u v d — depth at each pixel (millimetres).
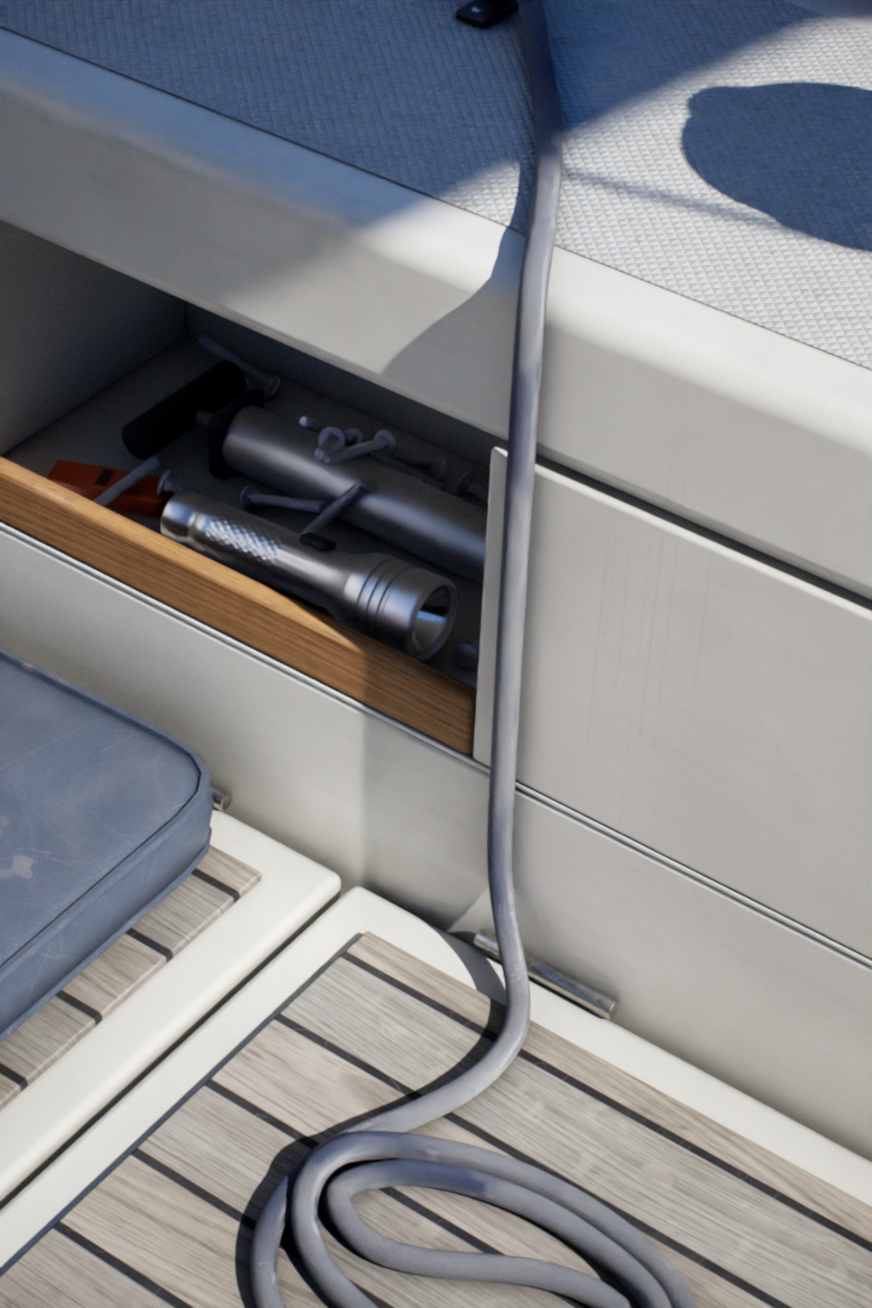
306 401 1481
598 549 1132
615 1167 1201
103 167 1195
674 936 1231
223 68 1215
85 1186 1189
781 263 1100
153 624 1348
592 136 1179
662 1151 1209
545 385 1101
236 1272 1148
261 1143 1204
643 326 1065
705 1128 1221
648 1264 1147
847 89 1223
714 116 1197
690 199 1139
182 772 1324
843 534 1046
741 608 1100
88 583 1364
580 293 1080
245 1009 1275
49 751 1325
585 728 1194
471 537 1337
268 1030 1257
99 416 1462
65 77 1205
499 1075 1235
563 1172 1198
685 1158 1207
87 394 1470
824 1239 1174
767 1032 1227
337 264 1138
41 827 1285
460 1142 1196
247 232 1161
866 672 1076
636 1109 1228
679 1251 1166
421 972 1290
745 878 1182
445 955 1308
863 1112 1215
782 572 1079
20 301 1387
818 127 1193
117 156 1185
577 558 1142
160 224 1191
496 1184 1176
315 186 1139
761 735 1130
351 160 1154
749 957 1207
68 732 1340
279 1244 1161
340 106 1191
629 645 1150
